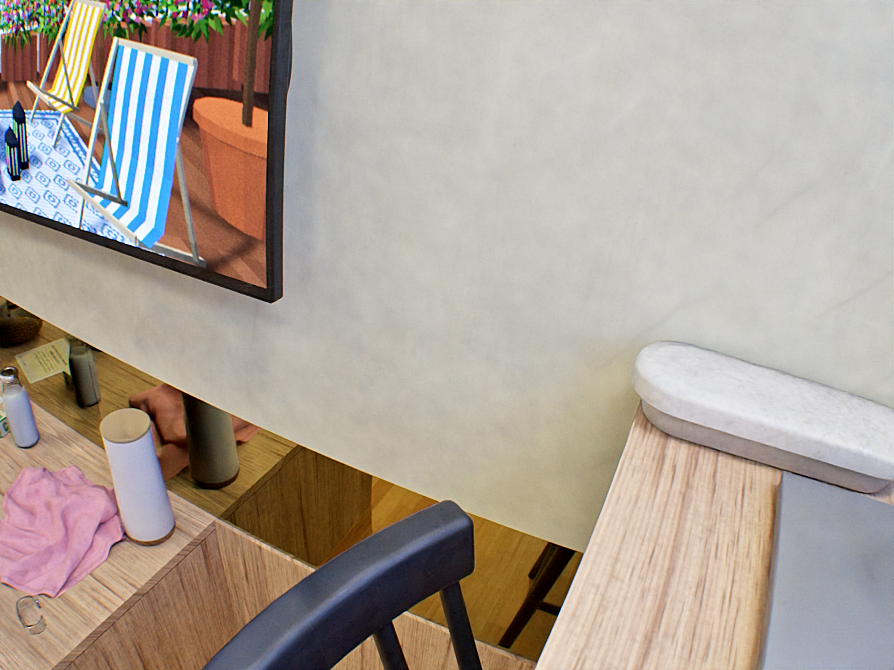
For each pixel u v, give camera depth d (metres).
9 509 0.928
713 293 0.504
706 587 0.345
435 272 0.606
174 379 0.846
